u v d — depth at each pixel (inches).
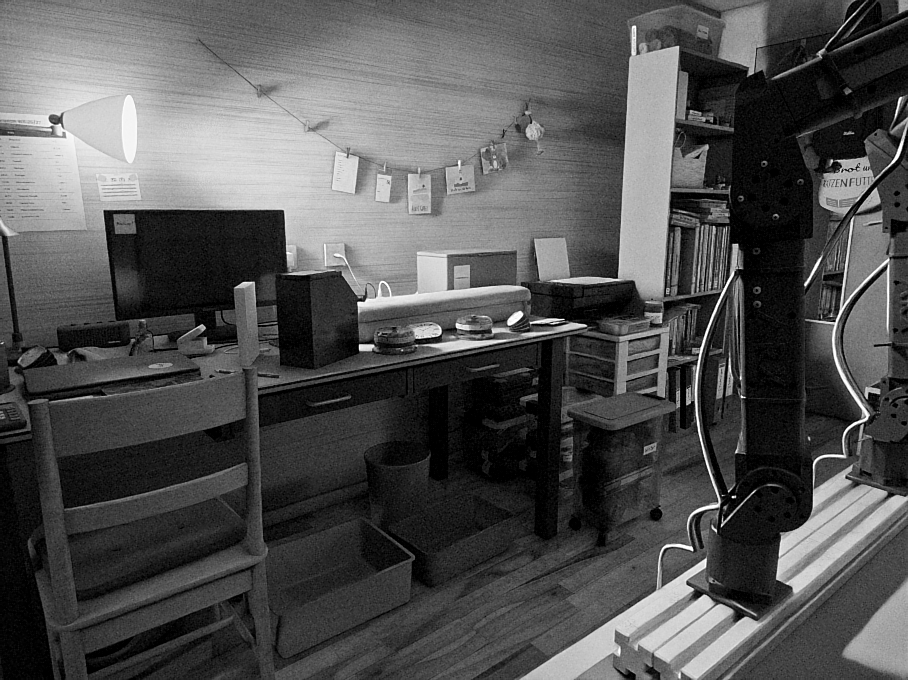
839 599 25.08
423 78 91.09
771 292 19.98
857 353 125.35
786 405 20.38
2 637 43.70
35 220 63.84
